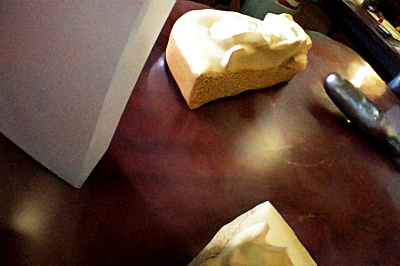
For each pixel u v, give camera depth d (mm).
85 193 85
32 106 70
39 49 62
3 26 60
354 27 1264
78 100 66
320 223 139
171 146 131
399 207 186
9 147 77
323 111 248
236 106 188
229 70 166
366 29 1172
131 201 95
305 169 173
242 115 184
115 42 59
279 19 227
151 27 70
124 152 112
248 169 148
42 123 72
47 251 59
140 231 87
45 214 69
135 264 75
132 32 58
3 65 65
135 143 119
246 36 170
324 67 331
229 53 161
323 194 161
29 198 69
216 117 168
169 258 84
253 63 184
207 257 77
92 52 60
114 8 56
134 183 102
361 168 206
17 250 53
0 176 67
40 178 77
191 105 157
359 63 421
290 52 205
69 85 65
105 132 83
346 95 247
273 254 63
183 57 157
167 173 117
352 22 1277
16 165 74
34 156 80
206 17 197
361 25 1194
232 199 125
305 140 199
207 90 159
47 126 72
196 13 195
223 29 181
